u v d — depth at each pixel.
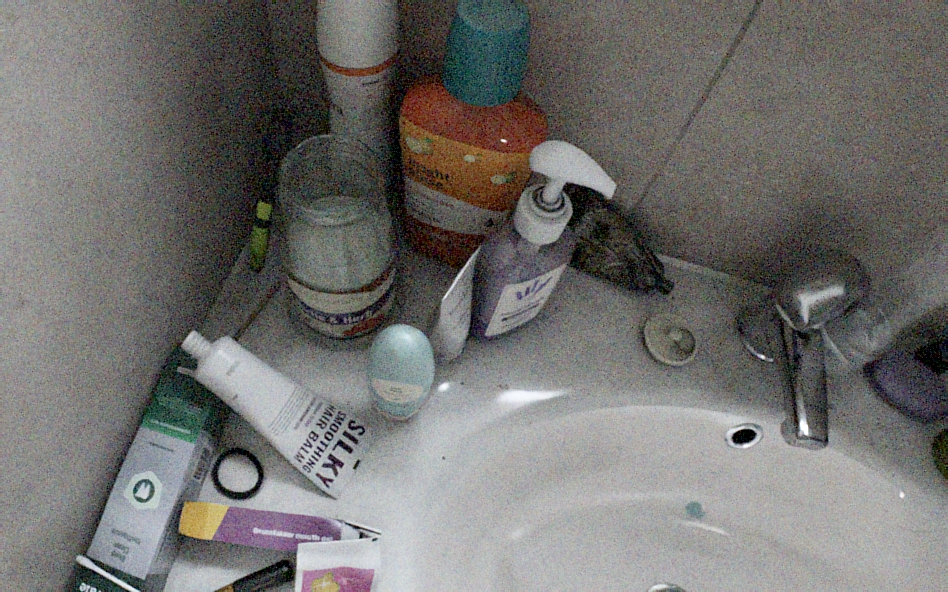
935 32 0.212
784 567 0.414
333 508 0.354
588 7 0.287
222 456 0.366
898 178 0.290
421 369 0.298
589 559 0.441
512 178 0.331
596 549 0.444
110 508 0.314
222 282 0.431
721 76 0.289
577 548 0.444
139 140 0.277
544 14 0.301
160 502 0.316
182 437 0.337
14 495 0.248
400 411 0.350
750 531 0.428
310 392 0.358
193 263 0.375
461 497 0.380
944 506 0.329
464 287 0.332
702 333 0.410
